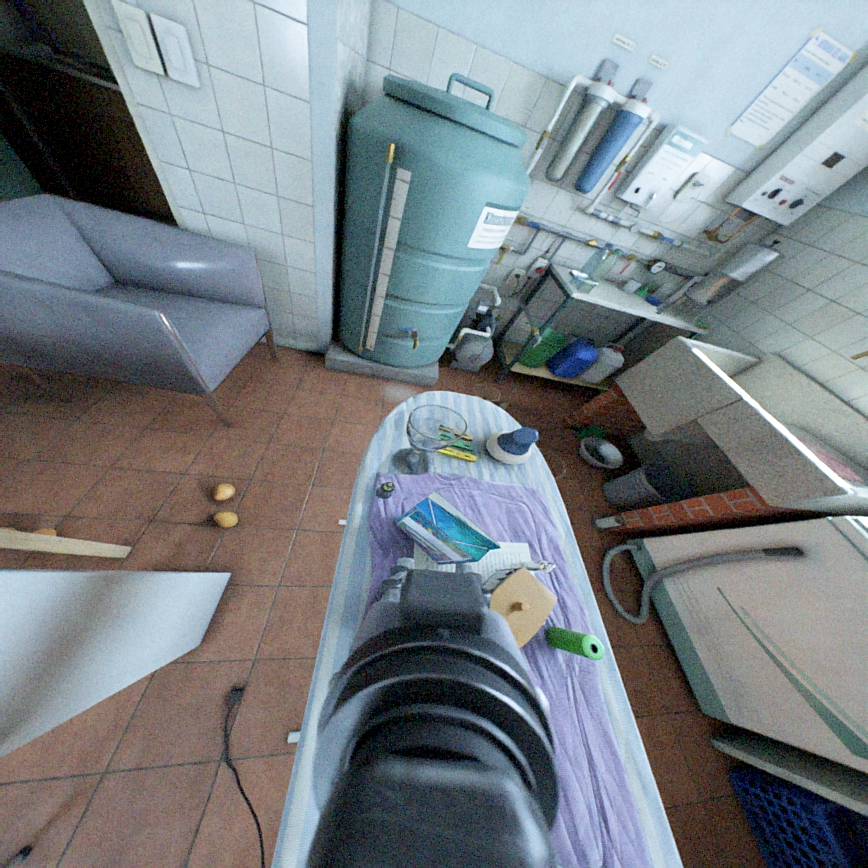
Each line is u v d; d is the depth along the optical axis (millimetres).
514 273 1792
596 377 2152
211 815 671
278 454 1313
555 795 70
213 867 630
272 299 1492
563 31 1013
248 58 794
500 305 2032
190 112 890
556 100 1157
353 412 1598
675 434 1331
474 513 437
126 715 731
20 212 886
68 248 957
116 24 749
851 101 1074
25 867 578
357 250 1226
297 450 1352
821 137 1143
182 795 678
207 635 865
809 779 824
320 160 988
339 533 1158
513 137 942
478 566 385
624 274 1806
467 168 910
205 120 905
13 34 1748
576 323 2159
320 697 267
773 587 958
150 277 1098
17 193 1404
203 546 1008
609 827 261
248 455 1271
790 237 1490
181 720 749
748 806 921
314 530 1140
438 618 97
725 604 1062
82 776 660
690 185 1375
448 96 834
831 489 821
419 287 1281
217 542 1027
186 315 1075
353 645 102
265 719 788
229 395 1453
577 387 2447
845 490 800
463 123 878
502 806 55
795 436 1138
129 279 1109
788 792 869
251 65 805
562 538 450
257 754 746
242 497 1149
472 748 65
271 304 1520
